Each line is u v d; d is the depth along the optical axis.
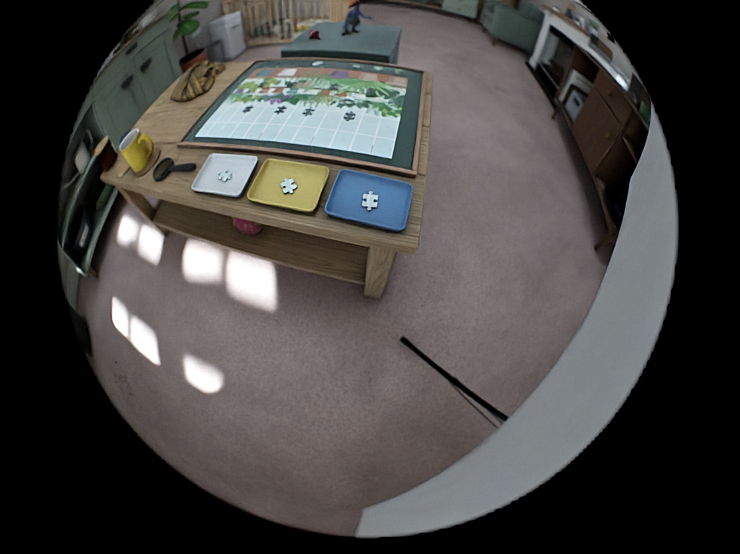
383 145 0.503
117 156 0.515
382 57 0.821
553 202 1.050
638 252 0.093
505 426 0.097
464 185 1.054
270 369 0.683
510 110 1.404
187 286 0.785
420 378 0.694
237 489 0.386
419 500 0.062
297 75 0.643
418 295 0.826
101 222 0.729
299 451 0.547
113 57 0.352
